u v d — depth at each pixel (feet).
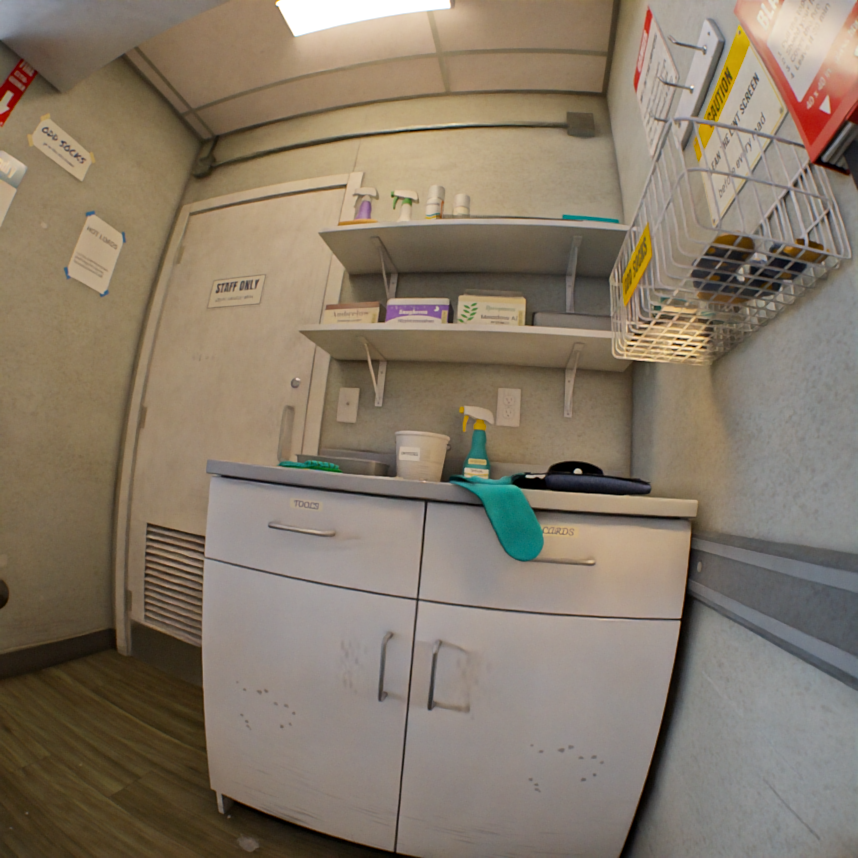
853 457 0.976
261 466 2.585
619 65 3.567
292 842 2.320
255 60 4.184
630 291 1.784
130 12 2.220
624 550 2.183
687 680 1.980
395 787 2.212
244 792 2.378
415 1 3.270
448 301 3.767
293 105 5.126
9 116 2.405
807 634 1.007
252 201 5.258
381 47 4.118
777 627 1.191
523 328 3.360
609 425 4.013
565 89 4.529
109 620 4.821
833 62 0.588
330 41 3.989
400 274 4.638
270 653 2.477
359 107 5.177
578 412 4.087
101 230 4.285
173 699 4.035
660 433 3.088
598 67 4.037
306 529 2.415
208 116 5.156
